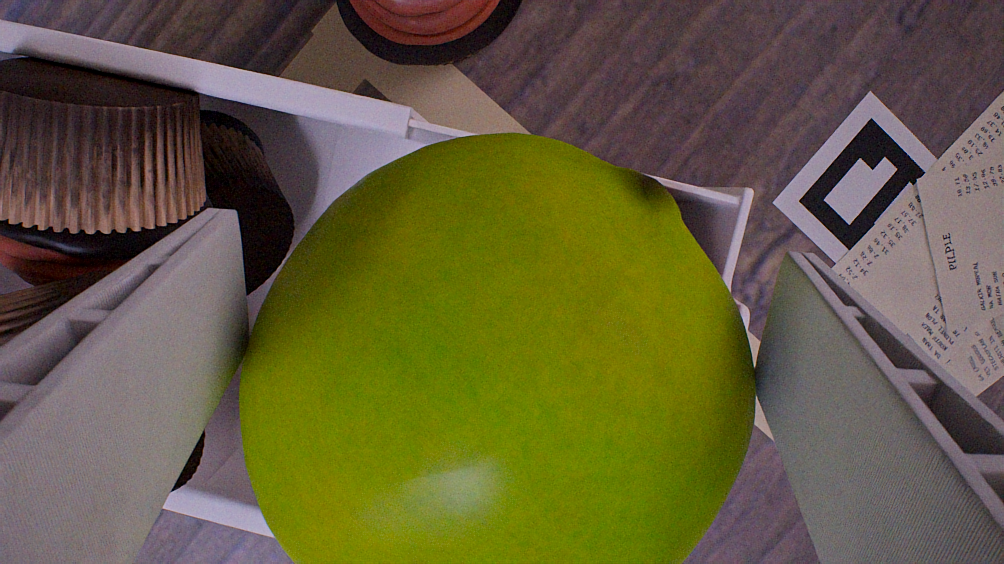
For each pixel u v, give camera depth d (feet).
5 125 0.523
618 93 0.932
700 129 0.936
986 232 0.943
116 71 0.609
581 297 0.252
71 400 0.188
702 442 0.261
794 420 0.282
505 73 0.929
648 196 0.298
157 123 0.569
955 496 0.174
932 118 0.934
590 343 0.247
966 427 0.204
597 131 0.936
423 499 0.245
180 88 0.615
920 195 0.938
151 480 0.239
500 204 0.267
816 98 0.932
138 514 0.229
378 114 0.611
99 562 0.205
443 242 0.257
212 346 0.288
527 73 0.929
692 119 0.935
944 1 0.918
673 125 0.936
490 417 0.238
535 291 0.250
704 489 0.267
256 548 0.994
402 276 0.253
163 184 0.585
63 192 0.537
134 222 0.573
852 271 0.952
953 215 0.942
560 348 0.244
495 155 0.289
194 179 0.628
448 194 0.270
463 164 0.284
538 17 0.922
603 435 0.243
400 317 0.248
